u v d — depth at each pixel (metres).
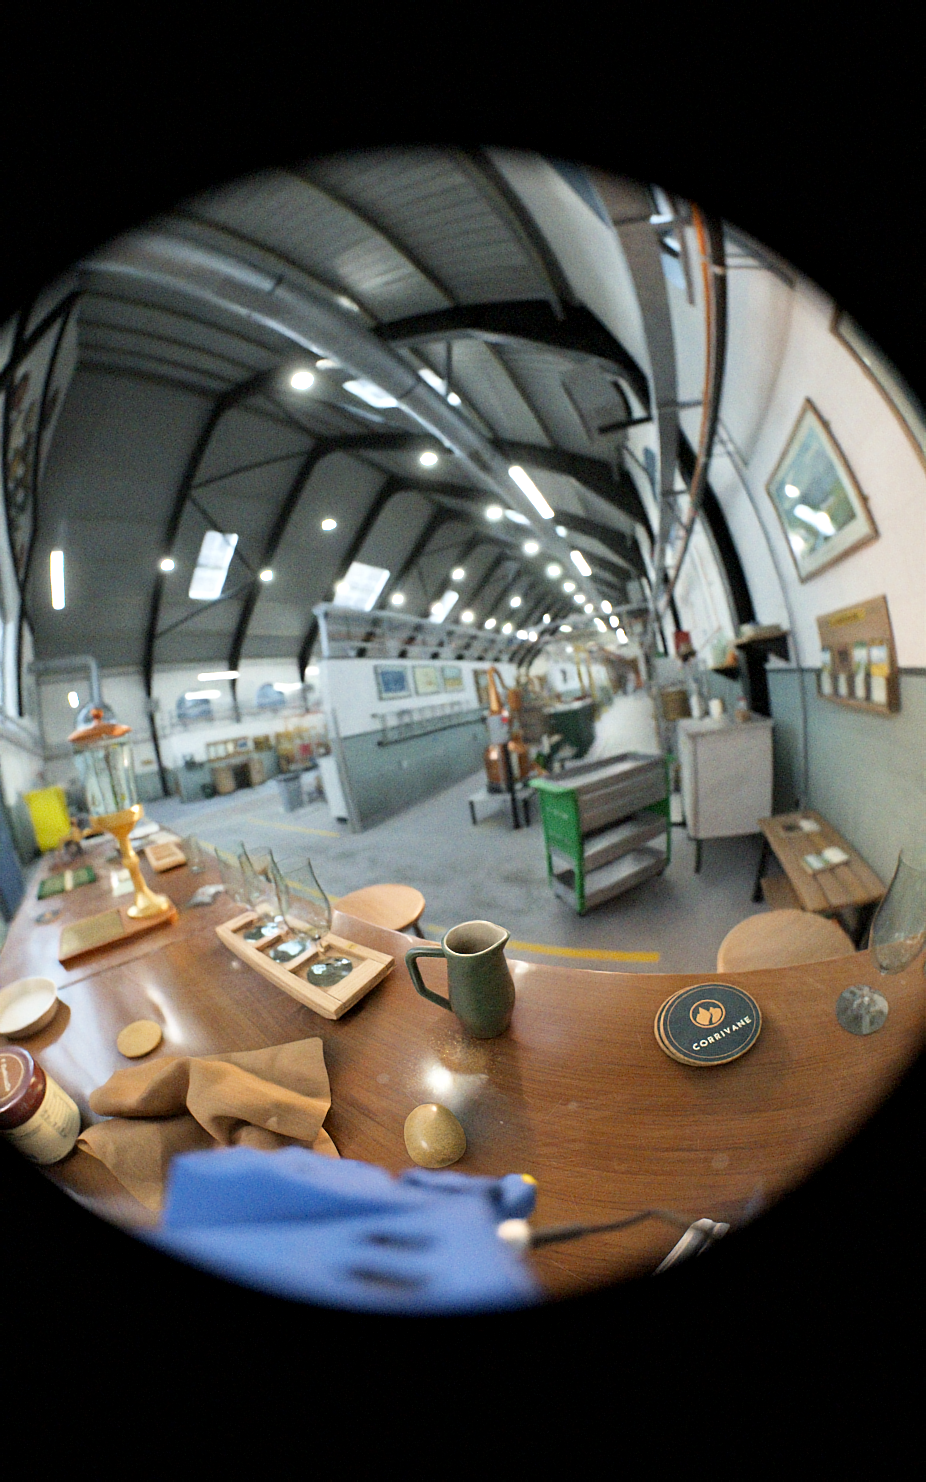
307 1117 0.128
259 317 1.279
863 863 0.514
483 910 1.927
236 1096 0.121
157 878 0.696
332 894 2.444
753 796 1.376
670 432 1.296
